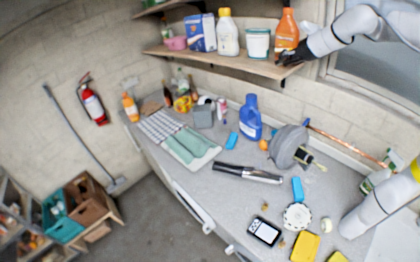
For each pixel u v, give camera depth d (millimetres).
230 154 857
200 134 997
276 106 894
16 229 610
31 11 474
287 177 715
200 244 1300
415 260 366
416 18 115
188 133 937
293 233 529
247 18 691
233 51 695
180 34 1122
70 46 824
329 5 432
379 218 310
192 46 870
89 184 1191
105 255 1199
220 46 711
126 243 1310
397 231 463
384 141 505
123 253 1232
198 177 773
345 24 261
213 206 657
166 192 1734
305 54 411
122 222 1428
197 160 823
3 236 527
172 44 925
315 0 431
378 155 552
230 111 1141
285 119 895
